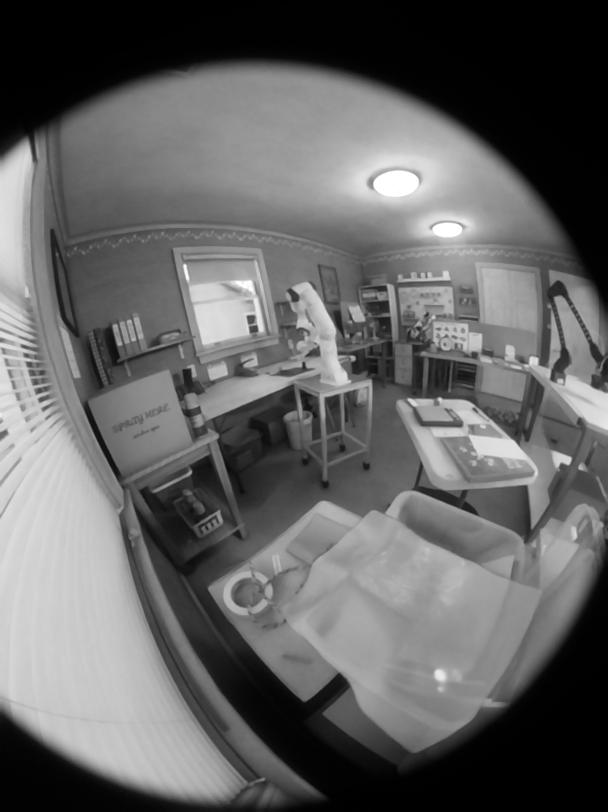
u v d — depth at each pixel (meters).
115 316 1.379
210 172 0.764
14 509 0.141
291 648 0.288
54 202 0.435
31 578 0.111
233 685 0.346
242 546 1.246
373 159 0.565
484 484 0.403
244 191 1.061
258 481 1.804
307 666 0.248
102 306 1.288
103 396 0.683
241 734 0.116
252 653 0.660
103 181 0.518
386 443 1.864
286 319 2.395
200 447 0.973
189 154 0.550
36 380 0.388
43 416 0.314
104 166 0.407
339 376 1.299
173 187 0.832
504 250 0.980
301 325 1.585
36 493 0.207
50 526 0.205
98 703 0.064
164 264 1.456
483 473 0.391
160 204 0.987
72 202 0.548
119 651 0.157
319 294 2.613
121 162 0.436
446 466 0.495
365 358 3.670
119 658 0.147
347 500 1.394
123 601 0.280
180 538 1.204
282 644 0.299
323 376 1.389
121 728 0.053
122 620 0.230
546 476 0.582
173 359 1.783
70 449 0.425
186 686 0.192
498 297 1.459
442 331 1.698
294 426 1.983
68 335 0.757
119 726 0.054
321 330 1.200
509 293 1.274
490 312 1.683
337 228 1.849
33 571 0.119
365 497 1.371
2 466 0.146
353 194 1.073
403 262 2.430
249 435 1.962
